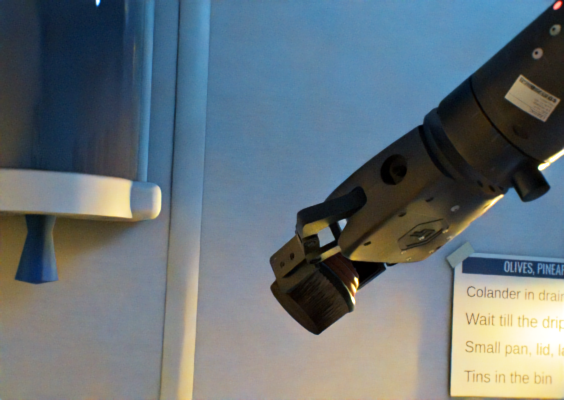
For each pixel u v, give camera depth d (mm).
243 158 1025
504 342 1127
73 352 952
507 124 475
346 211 529
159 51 997
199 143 1005
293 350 1037
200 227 1002
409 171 506
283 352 1032
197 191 1002
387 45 1095
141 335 977
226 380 1008
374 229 524
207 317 1003
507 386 1125
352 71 1077
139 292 978
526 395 1134
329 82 1066
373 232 526
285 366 1032
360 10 1084
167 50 1000
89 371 957
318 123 1059
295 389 1035
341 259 612
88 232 962
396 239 544
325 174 1060
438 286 1105
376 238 533
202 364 999
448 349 1106
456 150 517
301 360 1039
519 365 1133
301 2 1058
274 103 1041
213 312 1006
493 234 1135
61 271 951
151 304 982
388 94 1093
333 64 1069
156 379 981
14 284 935
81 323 956
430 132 510
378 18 1092
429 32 1115
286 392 1031
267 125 1037
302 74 1055
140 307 978
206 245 1006
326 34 1068
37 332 941
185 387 988
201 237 1004
